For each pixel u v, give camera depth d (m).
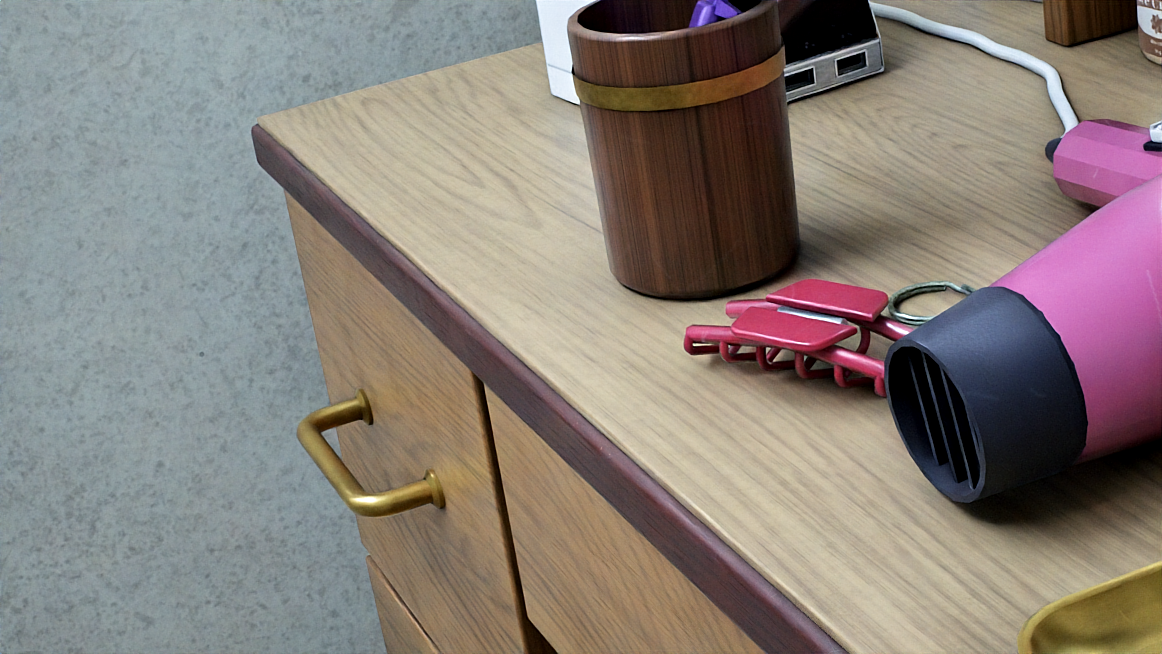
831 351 0.585
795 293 0.616
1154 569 0.455
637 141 0.659
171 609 1.120
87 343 1.051
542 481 0.687
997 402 0.493
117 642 1.113
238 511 1.117
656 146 0.656
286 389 1.106
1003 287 0.514
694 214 0.665
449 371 0.763
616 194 0.675
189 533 1.109
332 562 1.151
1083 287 0.505
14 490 1.060
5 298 1.025
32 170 1.010
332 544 1.147
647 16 0.704
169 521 1.102
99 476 1.077
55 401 1.054
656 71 0.645
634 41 0.643
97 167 1.023
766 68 0.657
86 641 1.105
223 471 1.106
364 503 0.830
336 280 0.908
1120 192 0.652
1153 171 0.632
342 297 0.907
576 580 0.684
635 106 0.652
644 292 0.688
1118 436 0.510
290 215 0.966
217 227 1.060
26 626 1.087
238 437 1.103
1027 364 0.495
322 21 1.047
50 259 1.029
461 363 0.743
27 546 1.073
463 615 0.865
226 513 1.115
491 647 0.833
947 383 0.507
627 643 0.650
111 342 1.056
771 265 0.681
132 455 1.081
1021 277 0.515
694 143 0.654
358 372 0.922
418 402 0.826
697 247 0.670
